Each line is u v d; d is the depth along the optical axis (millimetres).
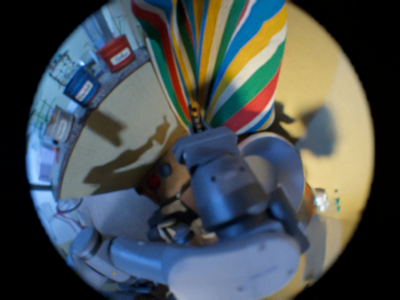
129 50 196
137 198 1071
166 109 654
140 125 554
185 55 274
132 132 533
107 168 503
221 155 138
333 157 178
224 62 170
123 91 311
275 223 65
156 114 608
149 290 95
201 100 500
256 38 85
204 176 114
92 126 274
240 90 196
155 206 1061
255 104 213
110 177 576
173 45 216
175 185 1117
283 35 65
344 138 106
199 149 161
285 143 286
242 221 79
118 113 365
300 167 271
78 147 245
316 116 184
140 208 1046
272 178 378
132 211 1031
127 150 594
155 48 245
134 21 216
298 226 59
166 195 1092
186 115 783
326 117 149
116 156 527
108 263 52
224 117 302
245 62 136
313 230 336
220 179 102
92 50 806
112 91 266
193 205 361
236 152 150
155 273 53
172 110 719
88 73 142
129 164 713
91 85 176
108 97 268
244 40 98
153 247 88
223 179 101
